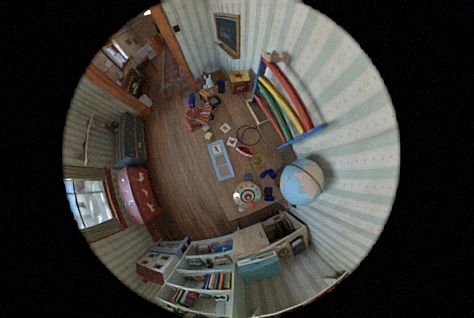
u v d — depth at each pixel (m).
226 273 0.547
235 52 0.640
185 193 1.391
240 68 0.802
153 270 0.393
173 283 0.338
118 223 0.619
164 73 1.740
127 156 0.981
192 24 0.421
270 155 0.675
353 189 0.209
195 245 1.195
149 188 1.306
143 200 1.064
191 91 1.596
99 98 0.424
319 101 0.292
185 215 1.348
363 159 0.152
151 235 1.130
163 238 1.290
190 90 1.601
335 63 0.112
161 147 1.491
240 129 0.704
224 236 1.265
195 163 1.437
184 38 0.596
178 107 1.565
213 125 0.715
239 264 0.563
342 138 0.246
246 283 0.463
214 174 0.675
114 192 0.838
